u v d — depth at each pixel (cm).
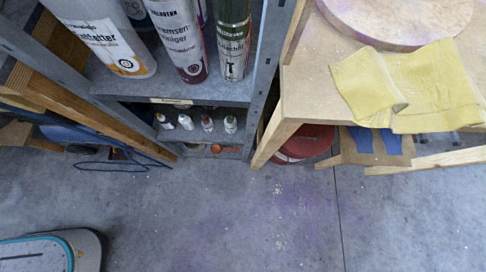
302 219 101.8
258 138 85.2
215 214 101.9
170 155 100.7
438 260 96.5
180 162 110.9
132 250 95.8
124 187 105.8
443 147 116.4
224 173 109.2
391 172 91.1
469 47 34.0
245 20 26.1
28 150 111.8
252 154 113.1
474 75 32.0
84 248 79.7
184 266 93.9
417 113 29.2
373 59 28.7
